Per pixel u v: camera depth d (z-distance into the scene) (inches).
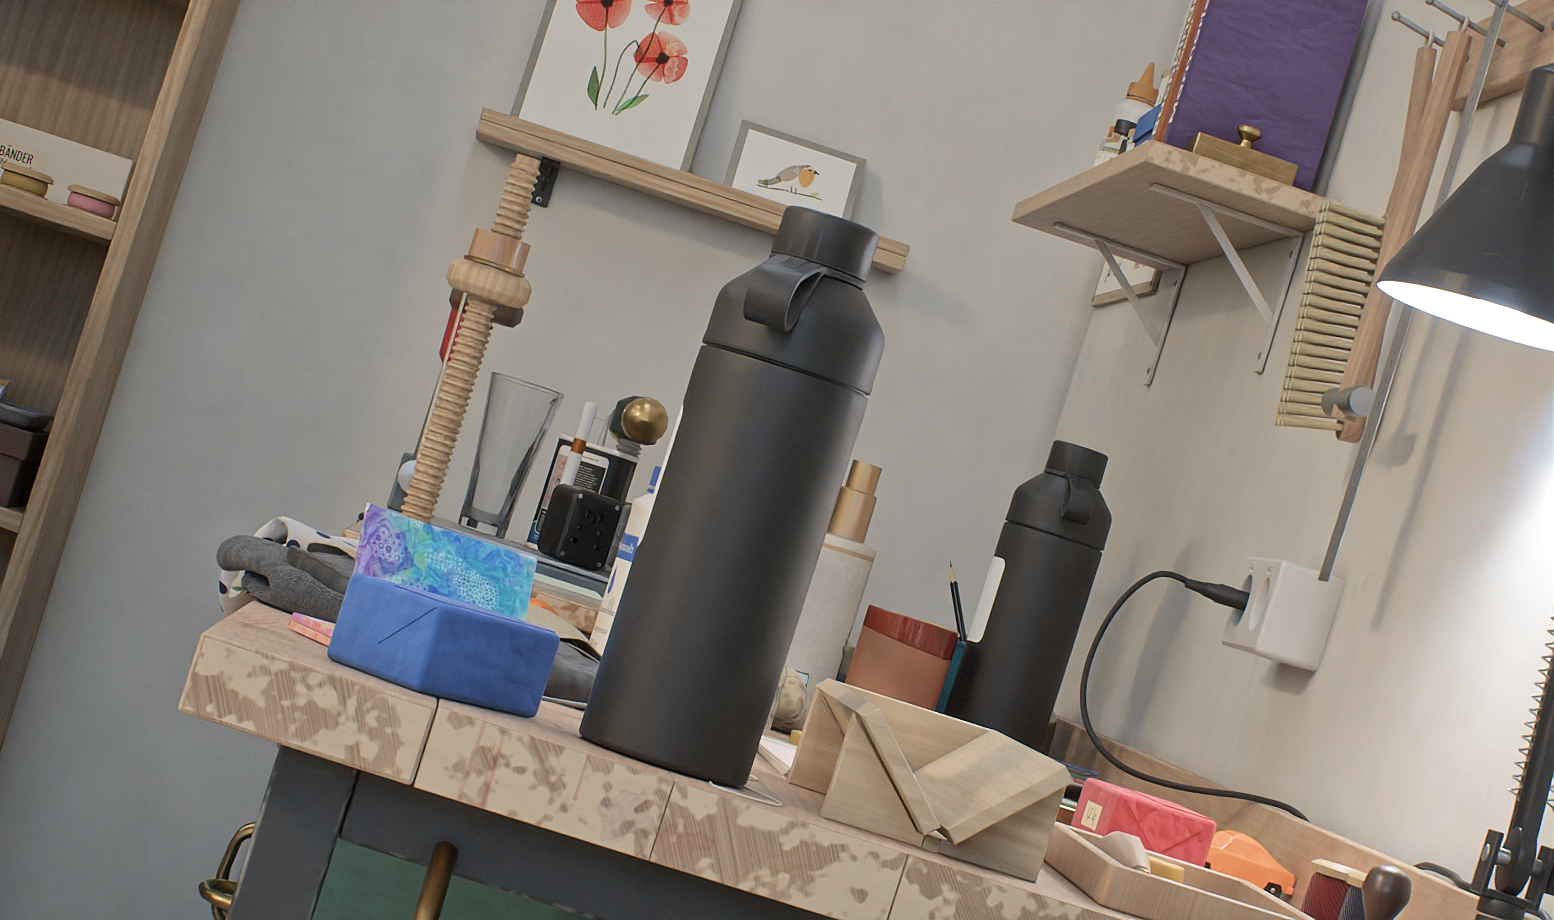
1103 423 157.41
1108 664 138.94
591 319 168.49
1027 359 170.10
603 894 72.19
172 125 155.04
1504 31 105.35
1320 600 106.57
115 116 165.77
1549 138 85.93
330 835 71.57
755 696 73.14
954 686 126.37
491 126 164.82
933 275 169.76
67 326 165.56
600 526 130.13
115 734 166.67
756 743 73.71
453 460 167.96
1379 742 97.35
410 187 167.85
